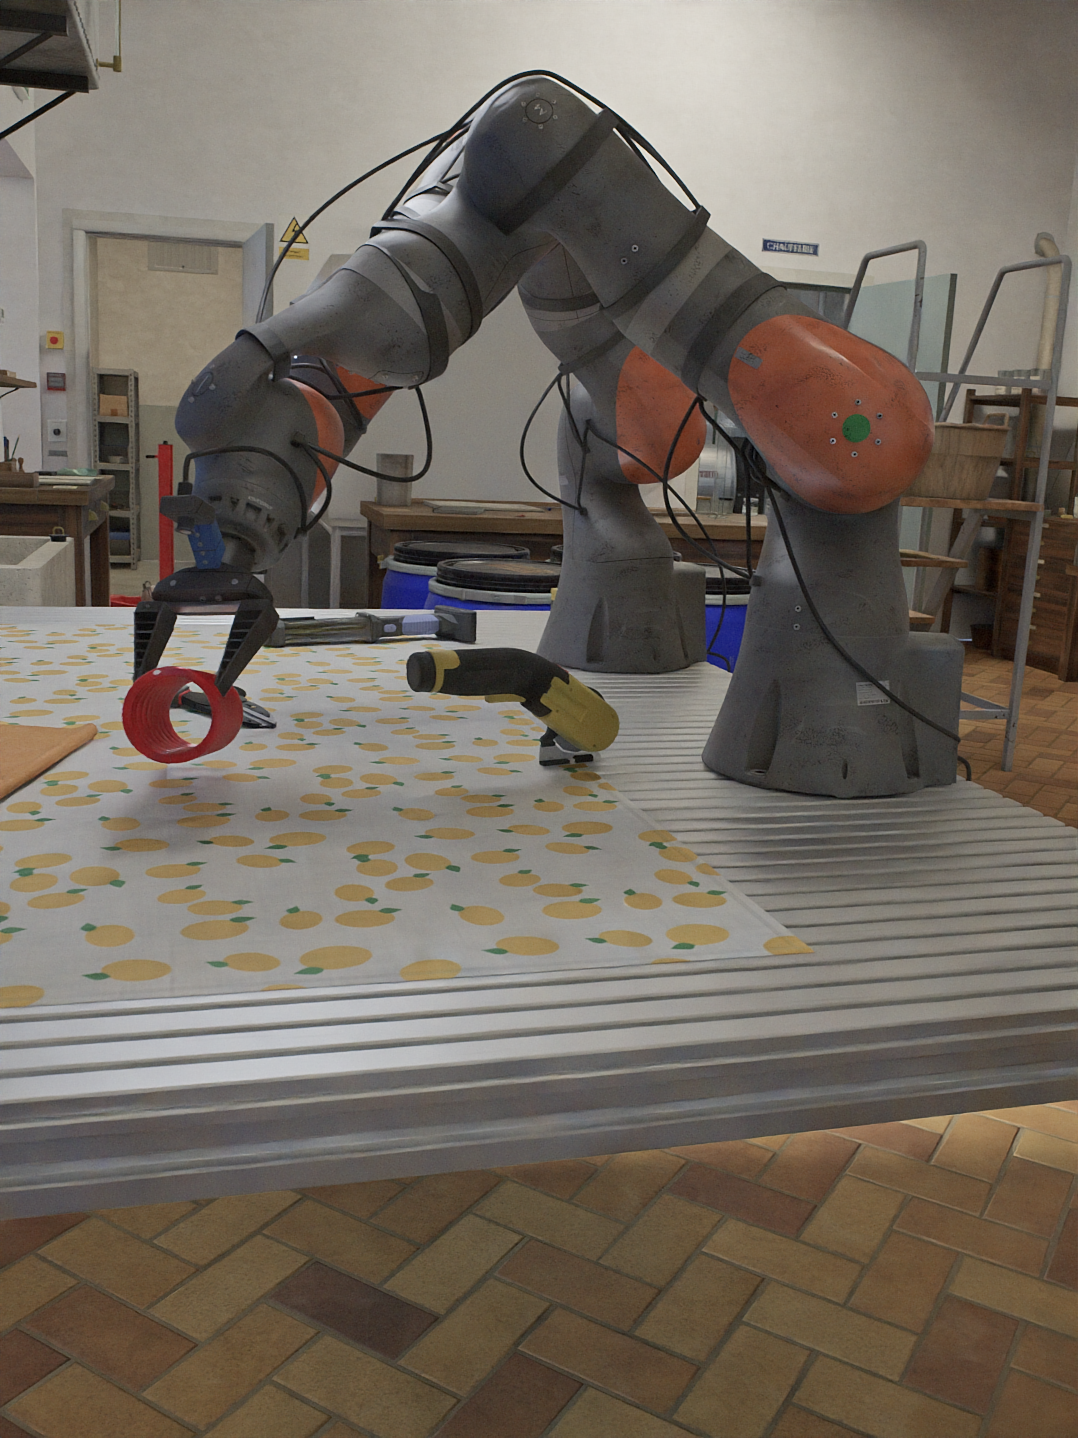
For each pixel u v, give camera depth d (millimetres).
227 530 1196
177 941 861
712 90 7226
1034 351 8043
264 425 1215
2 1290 1726
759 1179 2086
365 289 1242
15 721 1449
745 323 1257
